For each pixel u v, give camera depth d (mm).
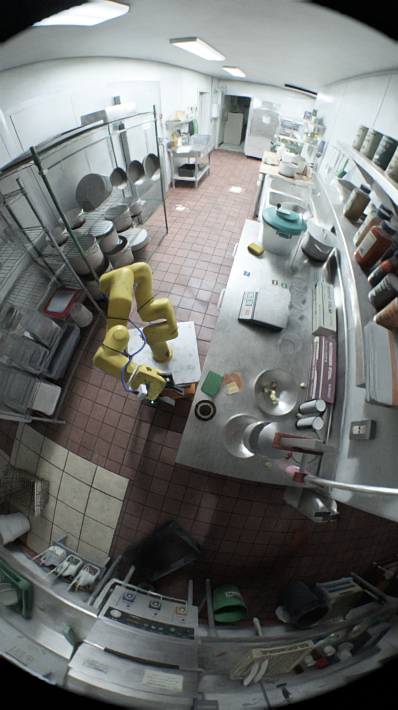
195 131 2853
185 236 2638
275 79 1400
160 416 1768
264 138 3440
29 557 923
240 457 797
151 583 1099
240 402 947
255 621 669
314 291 1156
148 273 832
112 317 709
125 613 518
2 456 1473
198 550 1188
